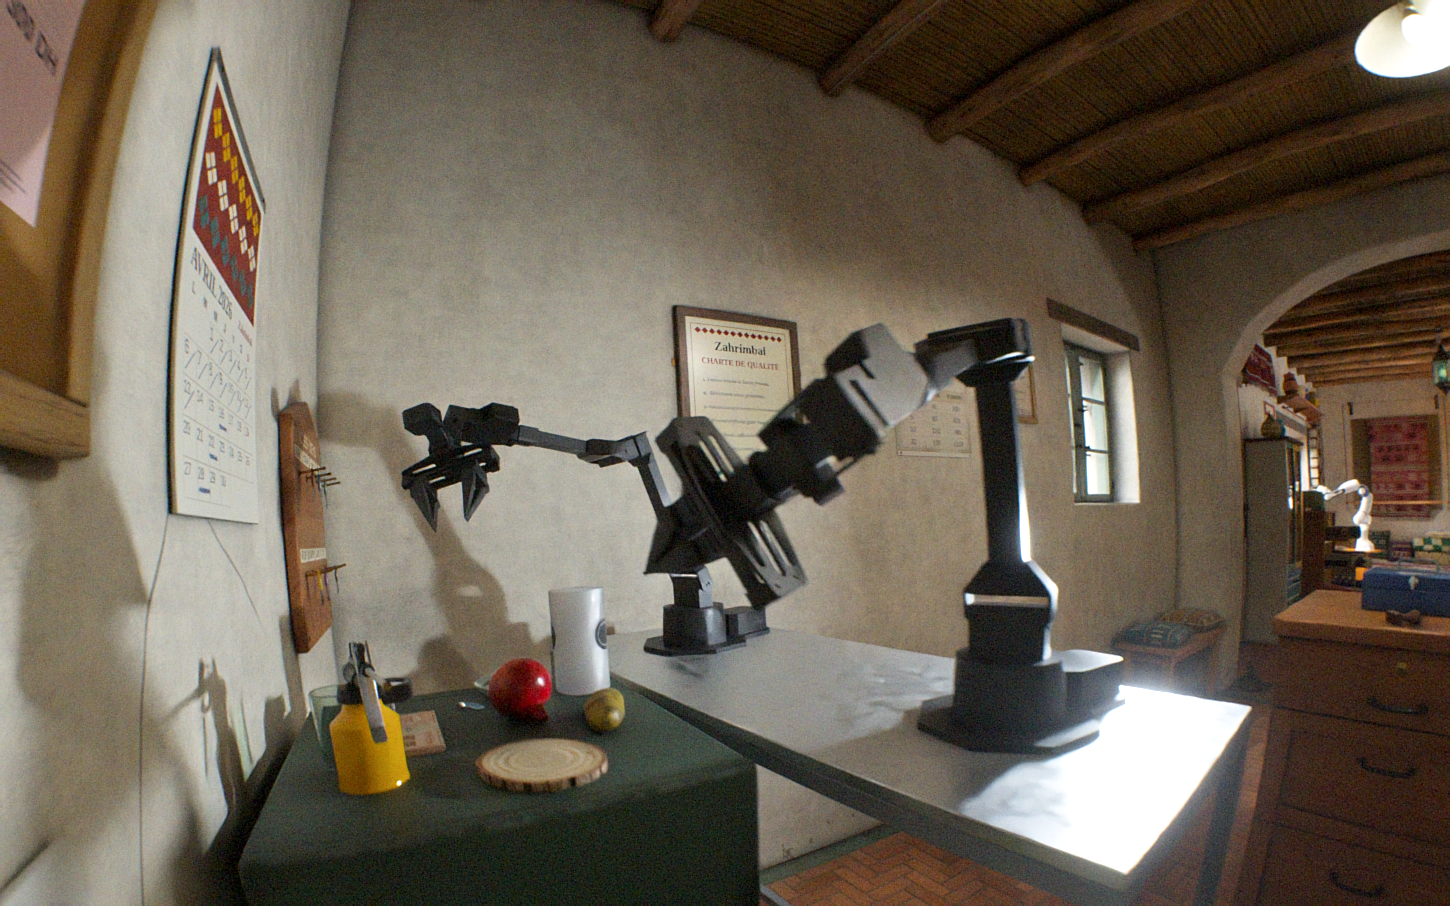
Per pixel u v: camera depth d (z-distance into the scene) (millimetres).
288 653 801
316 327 1228
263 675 644
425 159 1311
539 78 1415
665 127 1592
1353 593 1144
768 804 1882
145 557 342
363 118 1228
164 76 279
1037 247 2432
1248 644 3946
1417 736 721
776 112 1761
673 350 1650
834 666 972
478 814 453
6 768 166
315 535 1028
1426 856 671
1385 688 788
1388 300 2937
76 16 145
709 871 523
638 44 1532
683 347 1638
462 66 1319
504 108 1383
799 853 1955
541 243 1465
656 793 496
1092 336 2699
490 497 1457
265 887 361
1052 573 2526
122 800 264
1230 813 564
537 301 1473
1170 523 3166
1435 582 782
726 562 1760
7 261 153
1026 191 2401
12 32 109
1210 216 2511
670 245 1626
